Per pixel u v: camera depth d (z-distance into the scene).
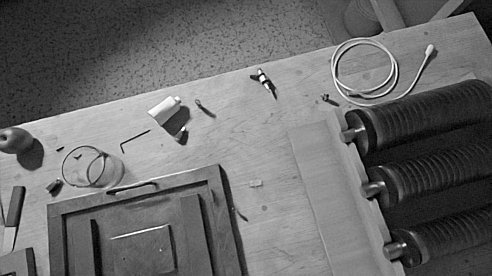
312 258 0.545
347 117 0.536
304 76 0.646
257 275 0.537
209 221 0.554
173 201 0.564
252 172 0.589
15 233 0.557
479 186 0.565
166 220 0.555
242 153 0.599
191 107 0.627
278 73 0.648
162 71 1.647
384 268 0.500
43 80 1.634
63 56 1.675
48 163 0.595
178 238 0.546
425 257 0.443
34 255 0.548
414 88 0.637
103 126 0.616
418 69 0.650
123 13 1.752
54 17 1.746
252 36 1.706
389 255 0.458
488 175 0.480
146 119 0.620
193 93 0.636
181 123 0.617
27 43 1.699
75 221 0.555
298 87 0.639
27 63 1.664
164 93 0.636
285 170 0.590
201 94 0.635
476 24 0.681
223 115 0.622
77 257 0.522
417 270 0.539
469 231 0.449
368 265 0.528
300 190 0.579
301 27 1.721
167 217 0.556
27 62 1.665
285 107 0.626
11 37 1.710
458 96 0.493
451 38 0.671
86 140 0.608
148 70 1.649
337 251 0.534
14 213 0.560
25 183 0.584
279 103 0.629
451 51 0.662
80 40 1.703
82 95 1.609
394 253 0.458
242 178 0.585
